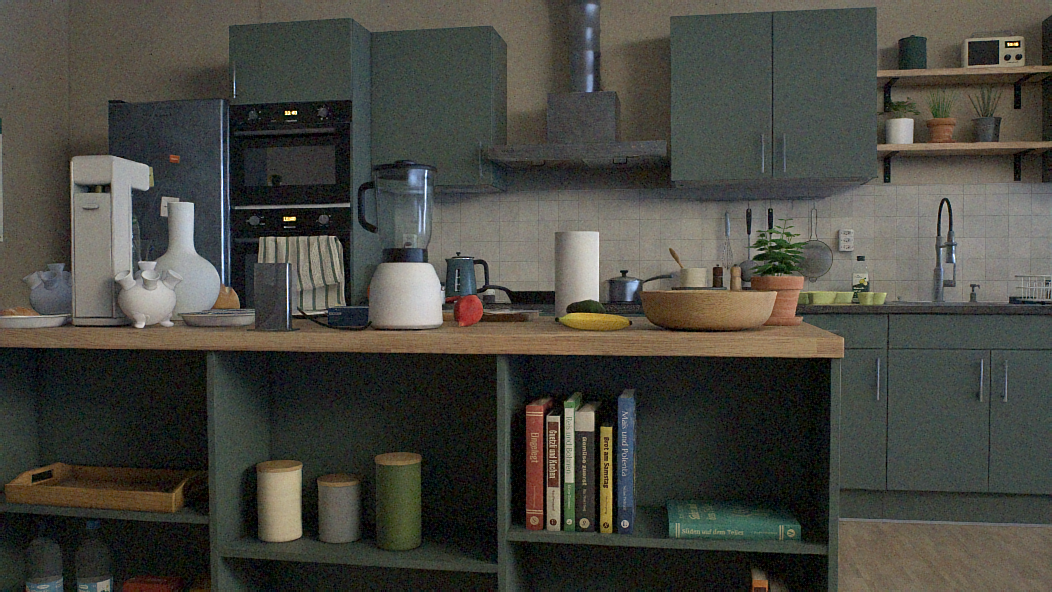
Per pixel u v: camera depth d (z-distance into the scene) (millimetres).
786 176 4013
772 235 4362
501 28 4577
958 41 4195
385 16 4683
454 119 4272
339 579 2240
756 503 1997
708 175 4073
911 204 4245
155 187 4221
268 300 2011
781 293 2164
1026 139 4155
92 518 2230
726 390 2061
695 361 2071
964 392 3671
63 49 4973
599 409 1965
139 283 2130
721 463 2067
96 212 2180
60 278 2367
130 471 2308
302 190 4150
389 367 2201
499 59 4404
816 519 1949
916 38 4066
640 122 4468
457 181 4279
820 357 1751
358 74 4185
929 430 3700
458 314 2155
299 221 4157
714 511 1931
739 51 4033
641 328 2074
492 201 4601
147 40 4927
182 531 2313
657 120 4453
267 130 4111
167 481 2290
